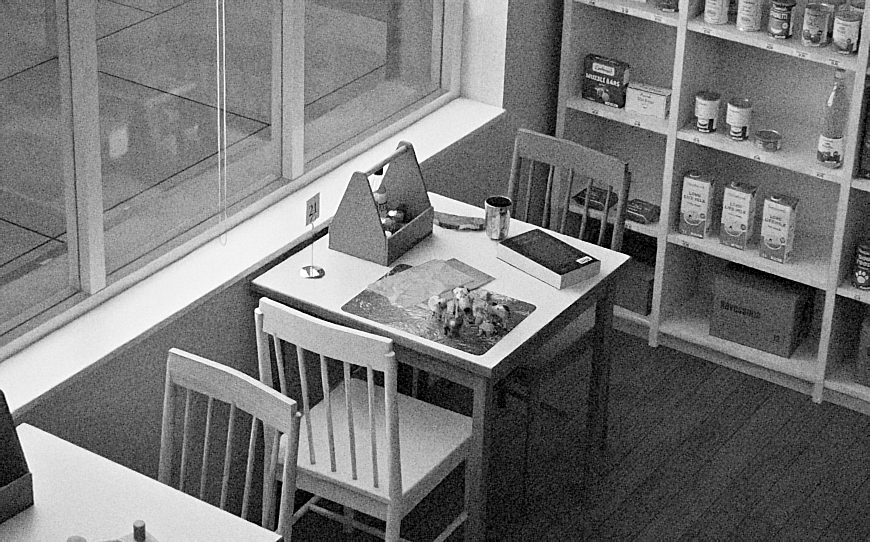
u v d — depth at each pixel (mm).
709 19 5918
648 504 5582
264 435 4863
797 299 6120
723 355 6297
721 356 6303
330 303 4953
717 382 6215
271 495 4359
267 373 4756
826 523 5531
